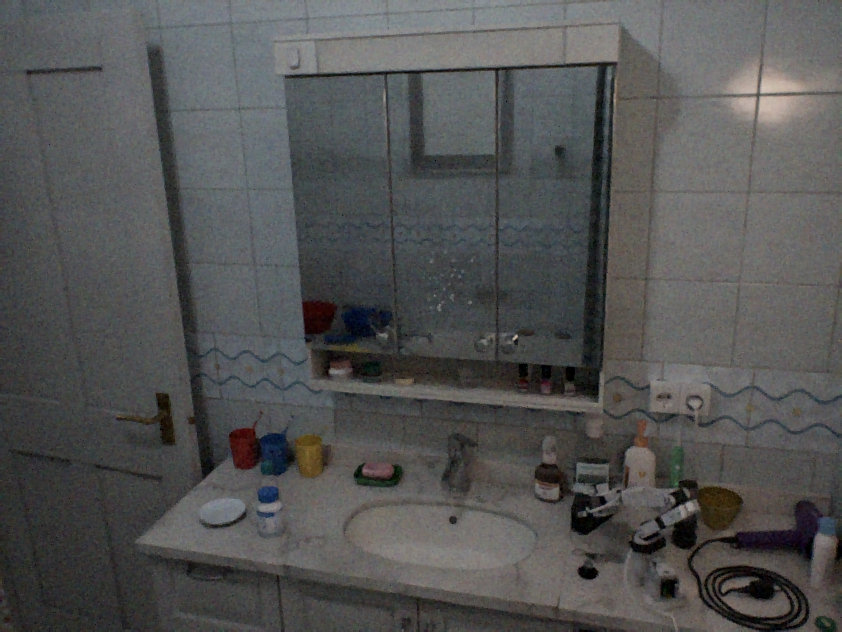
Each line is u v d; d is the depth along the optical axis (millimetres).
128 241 1851
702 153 1579
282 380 2033
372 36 1508
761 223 1587
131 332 1953
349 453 2023
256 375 2052
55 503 2262
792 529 1588
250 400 2082
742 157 1560
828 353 1627
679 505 1385
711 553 1607
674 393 1707
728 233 1611
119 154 1785
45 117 1851
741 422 1723
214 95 1844
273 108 1812
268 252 1930
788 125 1520
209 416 2137
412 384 1829
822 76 1478
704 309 1672
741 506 1666
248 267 1960
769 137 1535
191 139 1896
